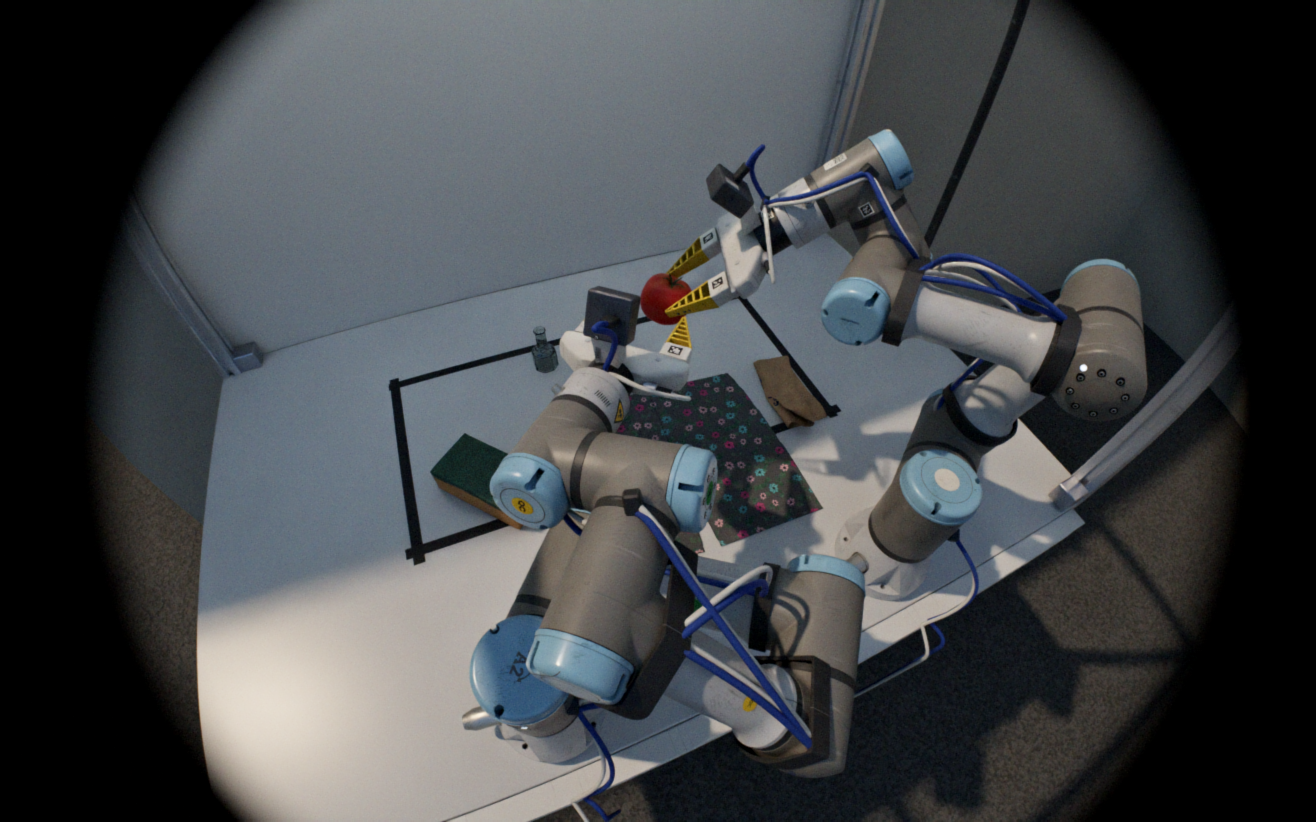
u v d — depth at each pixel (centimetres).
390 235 85.7
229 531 68.2
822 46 90.8
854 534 68.5
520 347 93.6
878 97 133.4
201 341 79.3
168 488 132.6
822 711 36.2
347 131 70.7
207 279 76.0
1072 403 39.8
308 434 79.6
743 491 76.2
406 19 63.2
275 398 84.0
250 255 77.0
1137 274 252.3
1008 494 77.6
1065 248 238.6
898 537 58.7
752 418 84.9
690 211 108.2
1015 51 136.2
